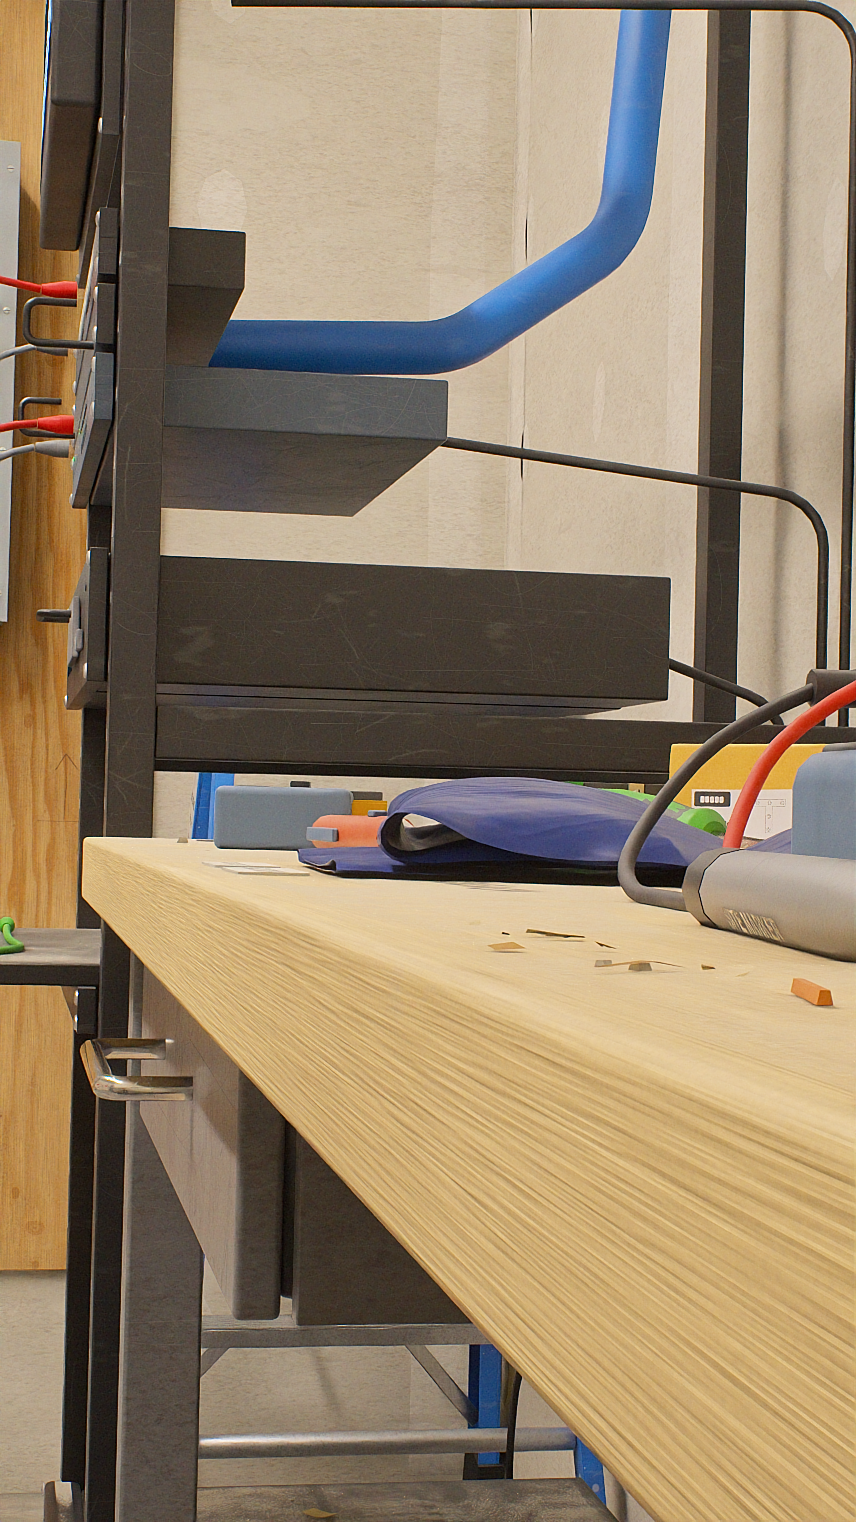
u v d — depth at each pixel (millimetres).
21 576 3215
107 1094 963
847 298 1699
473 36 3359
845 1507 141
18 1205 3198
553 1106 218
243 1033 488
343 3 1770
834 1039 195
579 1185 207
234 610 1609
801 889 324
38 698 3216
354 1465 3289
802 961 310
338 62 3325
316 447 1680
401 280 3334
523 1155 229
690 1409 173
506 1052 238
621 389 2734
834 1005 235
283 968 424
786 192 2169
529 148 3263
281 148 3309
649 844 634
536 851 635
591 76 2921
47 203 1865
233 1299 789
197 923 606
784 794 1270
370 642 1625
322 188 3317
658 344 2583
